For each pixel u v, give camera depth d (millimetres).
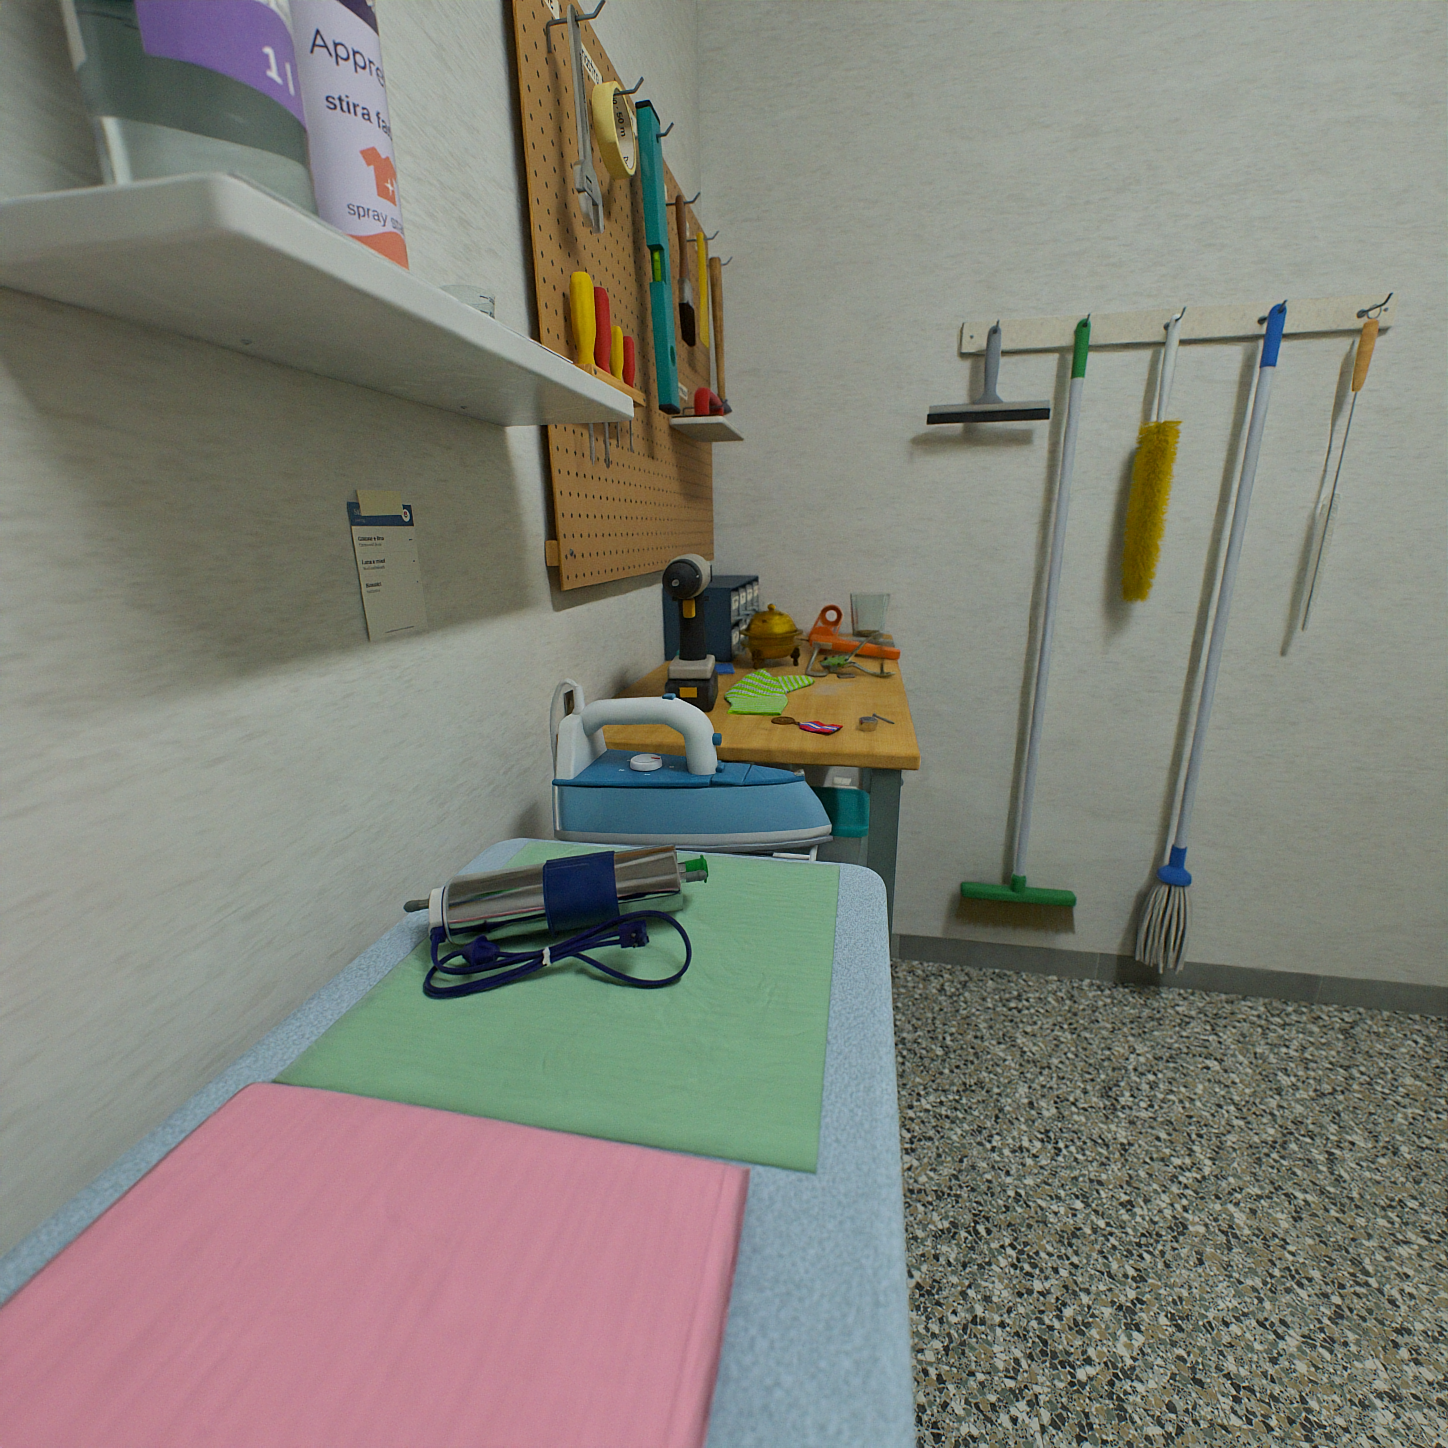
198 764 397
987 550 1544
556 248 766
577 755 680
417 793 596
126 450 351
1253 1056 1515
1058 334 1390
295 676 462
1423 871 1554
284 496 448
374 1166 293
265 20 289
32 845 318
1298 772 1547
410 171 555
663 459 1196
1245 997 1703
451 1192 282
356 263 306
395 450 551
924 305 1435
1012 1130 1337
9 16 297
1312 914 1629
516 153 715
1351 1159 1267
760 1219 291
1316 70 1217
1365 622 1439
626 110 859
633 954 473
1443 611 1407
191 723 392
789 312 1488
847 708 958
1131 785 1627
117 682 352
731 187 1444
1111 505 1471
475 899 464
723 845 668
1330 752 1523
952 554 1561
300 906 474
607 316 828
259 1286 248
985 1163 1269
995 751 1668
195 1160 297
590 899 471
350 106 373
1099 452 1448
